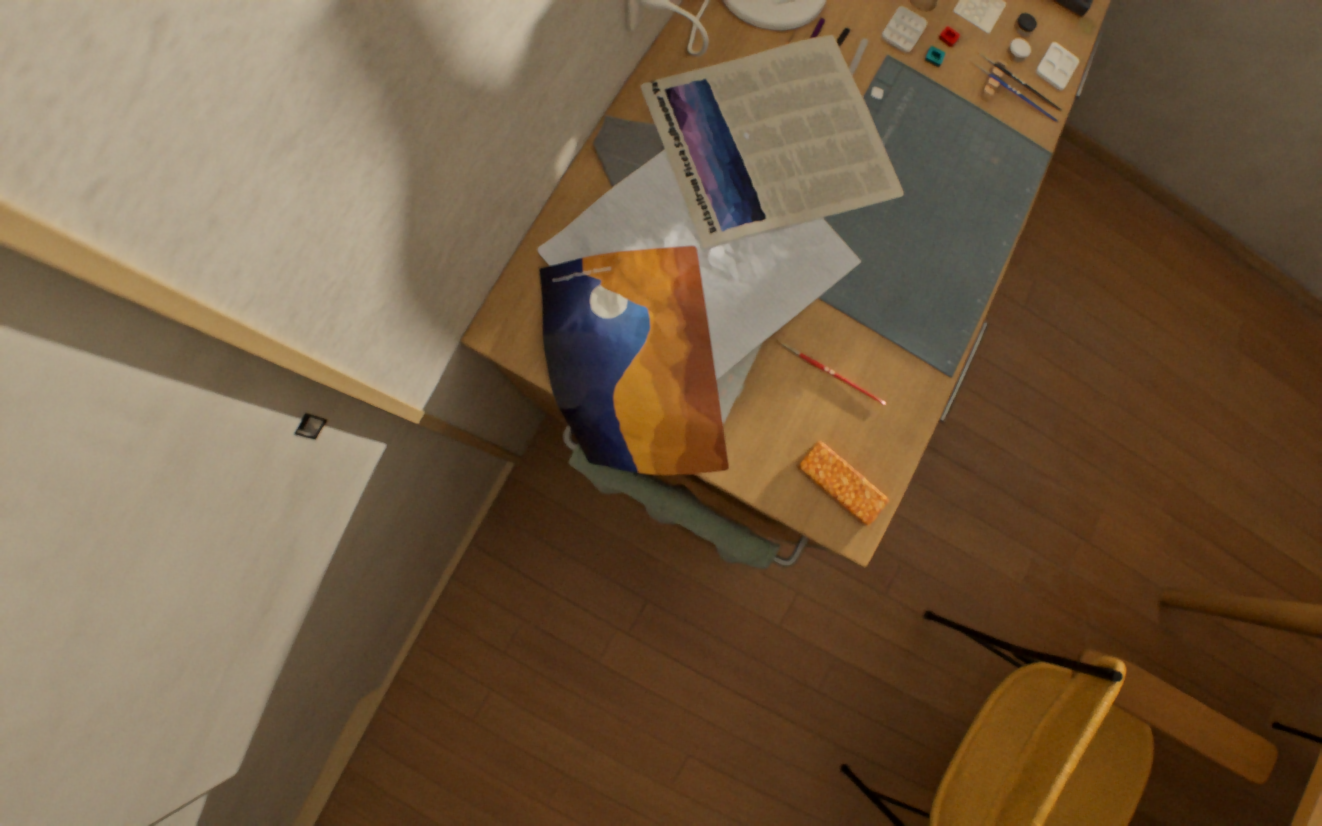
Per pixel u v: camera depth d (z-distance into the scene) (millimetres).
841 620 1673
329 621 1082
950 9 1039
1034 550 1696
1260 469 1727
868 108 1008
